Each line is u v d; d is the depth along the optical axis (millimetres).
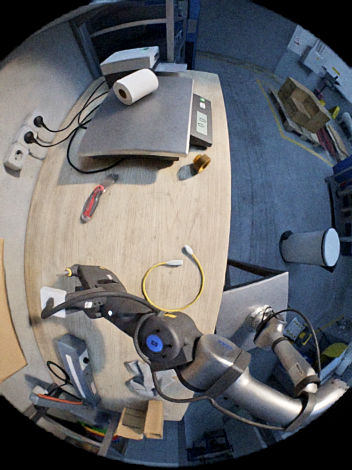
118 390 309
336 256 651
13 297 280
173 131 326
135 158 408
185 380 109
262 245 1265
